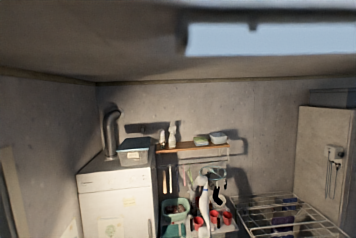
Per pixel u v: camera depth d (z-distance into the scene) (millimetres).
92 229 1291
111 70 975
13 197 747
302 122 1991
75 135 1277
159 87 1787
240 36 327
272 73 1551
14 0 256
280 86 1966
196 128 1911
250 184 2121
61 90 1137
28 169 844
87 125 1479
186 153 1942
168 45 520
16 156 783
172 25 368
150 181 1297
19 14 300
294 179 2172
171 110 1842
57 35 403
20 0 257
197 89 1843
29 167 850
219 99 1893
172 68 1003
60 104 1118
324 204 1783
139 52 590
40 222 905
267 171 2124
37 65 754
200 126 1914
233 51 389
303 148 1999
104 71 1002
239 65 986
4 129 733
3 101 736
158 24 360
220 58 757
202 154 1970
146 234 1359
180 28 309
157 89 1787
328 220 1666
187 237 1547
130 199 1293
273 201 2070
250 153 2052
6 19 316
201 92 1854
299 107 2023
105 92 1723
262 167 2105
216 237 1611
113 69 941
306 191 1998
